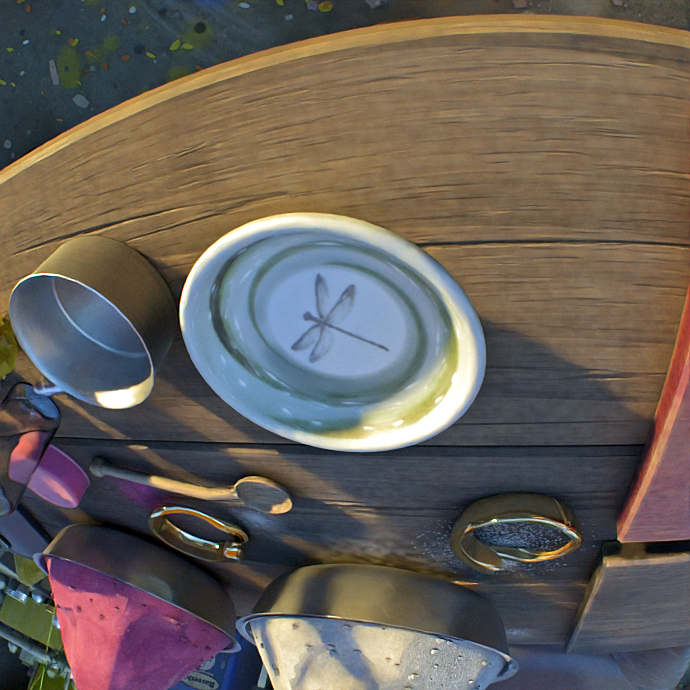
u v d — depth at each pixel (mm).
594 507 230
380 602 275
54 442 295
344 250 139
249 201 142
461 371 154
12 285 186
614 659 964
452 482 235
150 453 272
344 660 279
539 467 214
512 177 120
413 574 296
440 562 305
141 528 370
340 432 190
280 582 319
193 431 245
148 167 136
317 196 137
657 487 183
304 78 109
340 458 237
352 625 274
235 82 112
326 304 158
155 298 163
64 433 280
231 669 1560
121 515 360
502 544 273
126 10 628
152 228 155
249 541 337
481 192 126
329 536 304
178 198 144
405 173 127
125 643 328
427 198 131
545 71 94
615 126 100
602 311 146
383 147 122
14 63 697
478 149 116
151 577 340
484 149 116
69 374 188
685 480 176
